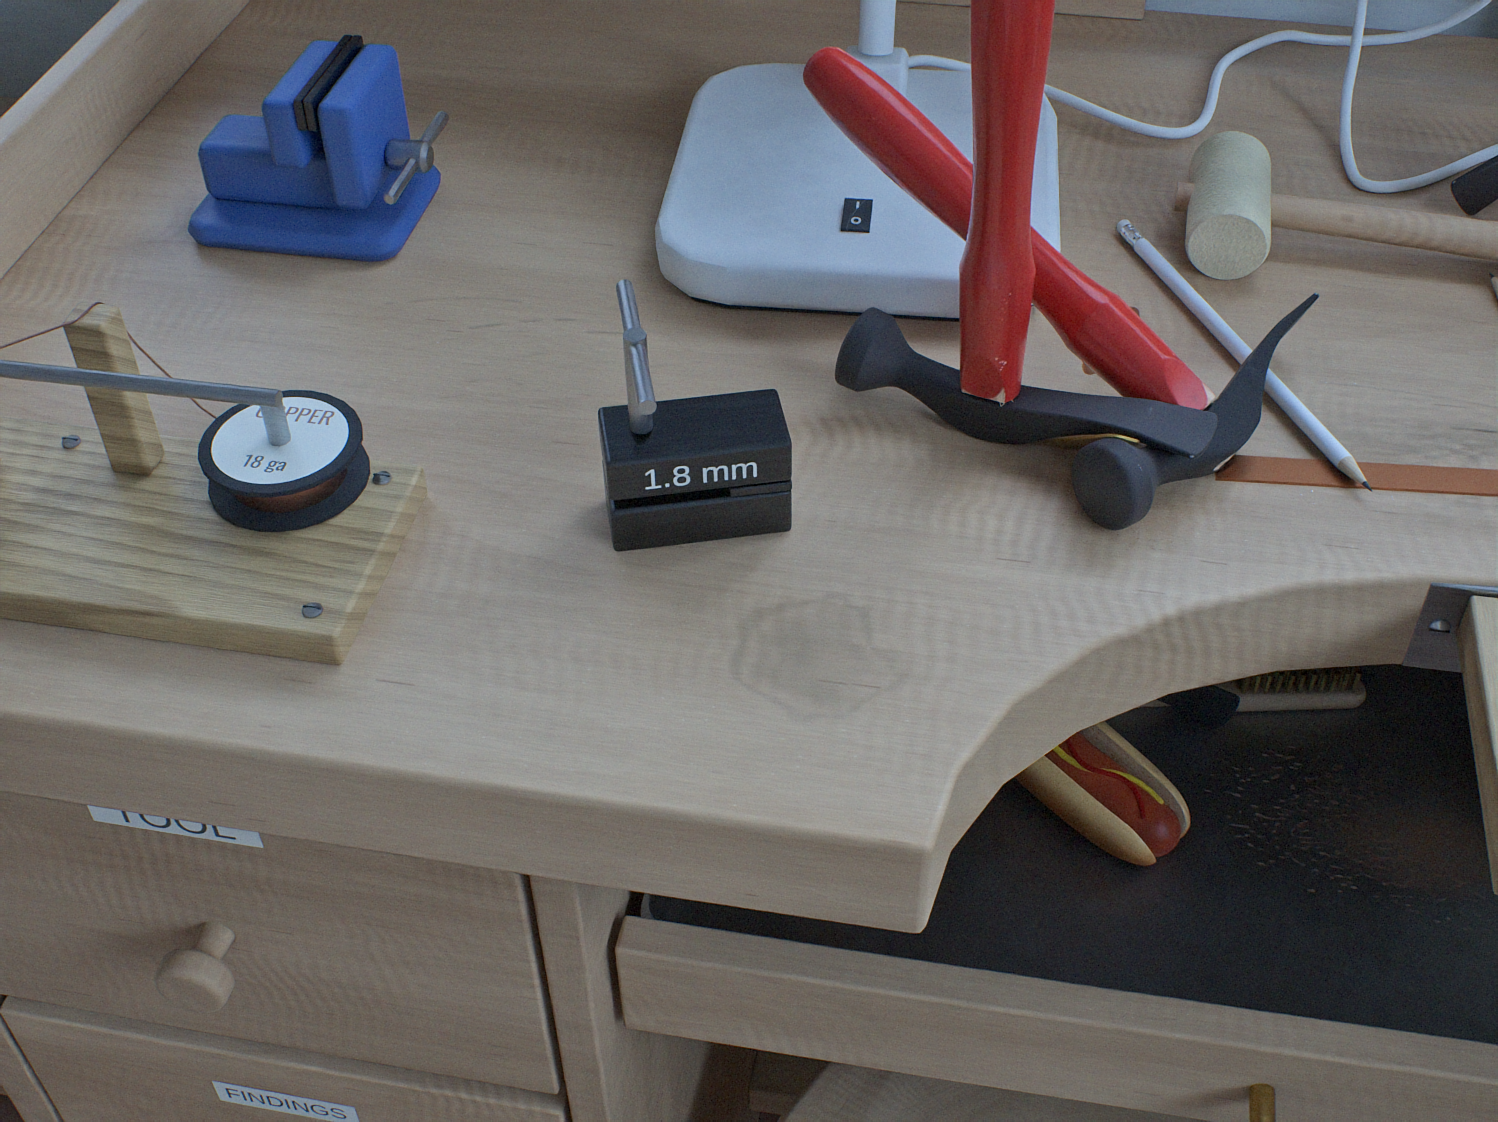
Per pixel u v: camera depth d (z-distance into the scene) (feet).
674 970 2.236
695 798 1.724
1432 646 2.004
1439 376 2.210
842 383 2.148
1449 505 2.028
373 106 2.369
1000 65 1.772
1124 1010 2.152
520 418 2.173
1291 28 2.929
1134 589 1.932
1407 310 2.318
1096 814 2.495
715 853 1.740
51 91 2.493
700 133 2.527
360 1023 2.361
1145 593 1.927
